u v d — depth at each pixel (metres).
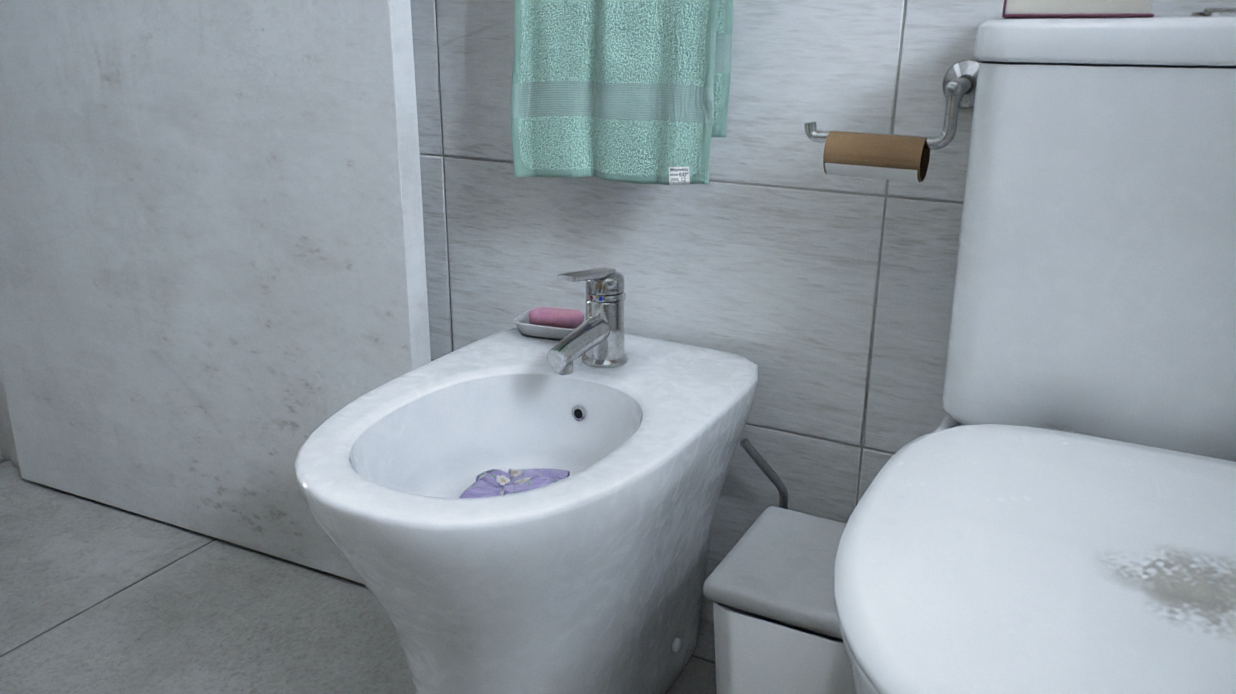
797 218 1.171
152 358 1.531
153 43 1.345
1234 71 0.787
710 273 1.243
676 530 1.089
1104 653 0.566
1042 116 0.857
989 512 0.721
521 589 0.891
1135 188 0.840
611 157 1.165
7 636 1.360
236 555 1.553
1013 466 0.793
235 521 1.553
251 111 1.302
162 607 1.422
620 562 0.969
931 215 1.100
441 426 1.133
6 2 1.449
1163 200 0.834
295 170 1.297
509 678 0.980
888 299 1.148
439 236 1.425
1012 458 0.807
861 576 0.646
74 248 1.539
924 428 1.171
